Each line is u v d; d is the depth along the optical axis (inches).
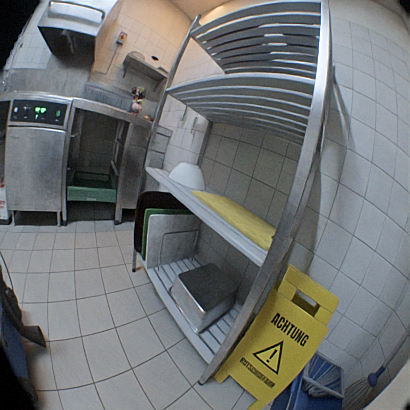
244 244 13.83
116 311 21.52
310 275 22.52
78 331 12.32
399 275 9.50
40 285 10.41
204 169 39.82
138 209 27.48
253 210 30.60
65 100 16.75
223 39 21.31
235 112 24.48
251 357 17.11
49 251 17.69
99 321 17.20
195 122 42.98
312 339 13.48
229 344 13.38
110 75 38.84
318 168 22.07
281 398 13.51
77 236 29.26
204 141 38.27
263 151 29.15
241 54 24.98
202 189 28.84
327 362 14.90
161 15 39.23
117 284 27.10
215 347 18.43
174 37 51.65
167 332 24.10
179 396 13.76
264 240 15.70
